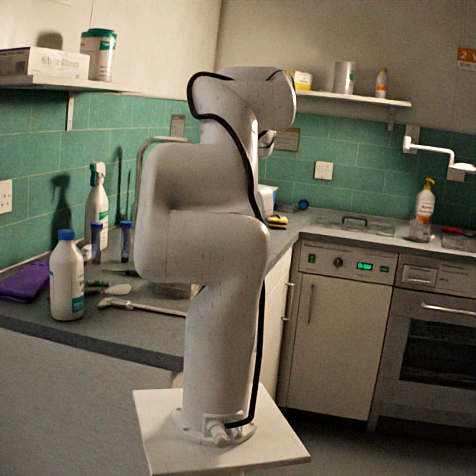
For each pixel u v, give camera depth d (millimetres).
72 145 1521
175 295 1254
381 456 2170
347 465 2094
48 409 1049
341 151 2603
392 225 2400
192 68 2357
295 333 2254
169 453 672
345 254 2116
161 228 637
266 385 2031
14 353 1034
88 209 1516
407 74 2451
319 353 2238
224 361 684
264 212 1279
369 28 2436
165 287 1253
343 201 2659
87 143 1604
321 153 2627
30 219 1376
